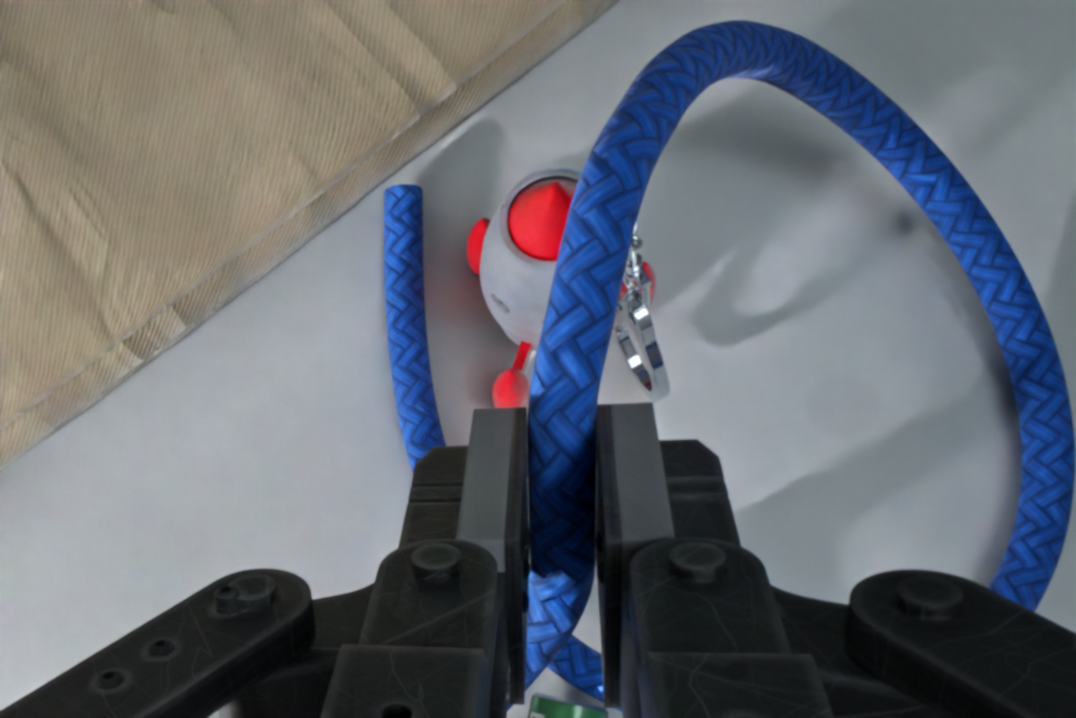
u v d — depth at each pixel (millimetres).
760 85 250
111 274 251
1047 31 237
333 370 264
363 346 263
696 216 249
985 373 232
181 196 249
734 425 242
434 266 262
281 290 270
